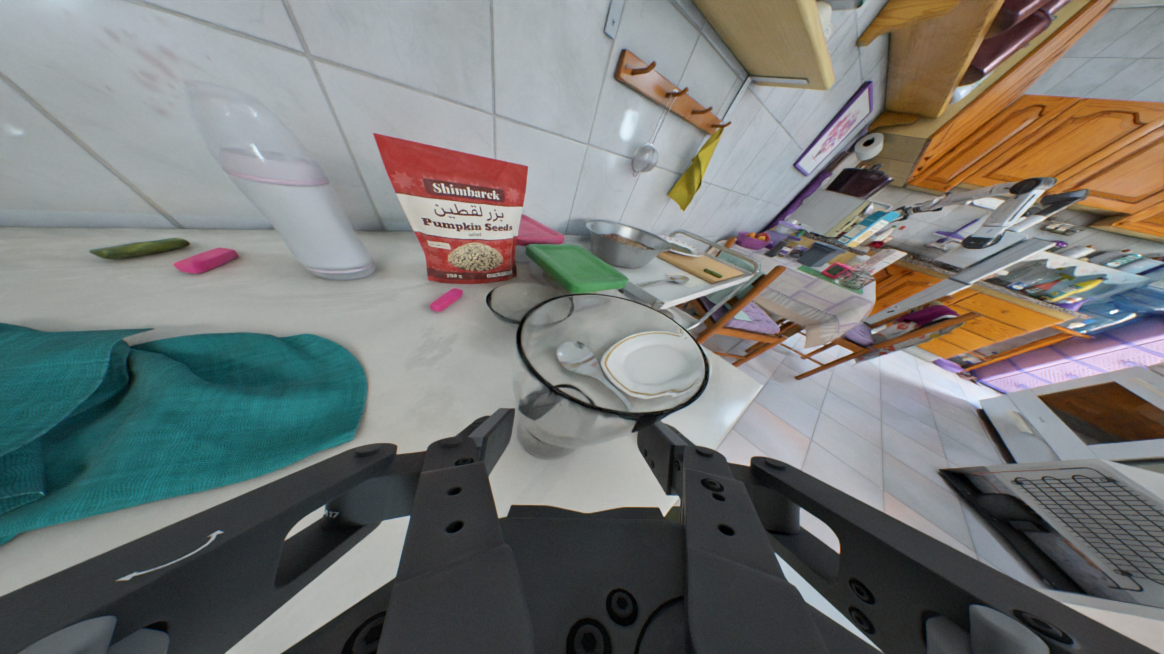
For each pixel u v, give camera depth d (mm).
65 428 130
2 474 107
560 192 544
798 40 408
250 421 146
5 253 209
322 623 105
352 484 51
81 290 198
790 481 60
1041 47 924
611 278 338
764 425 1164
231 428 140
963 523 992
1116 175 1569
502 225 298
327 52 254
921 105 1055
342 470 52
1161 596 717
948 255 1687
